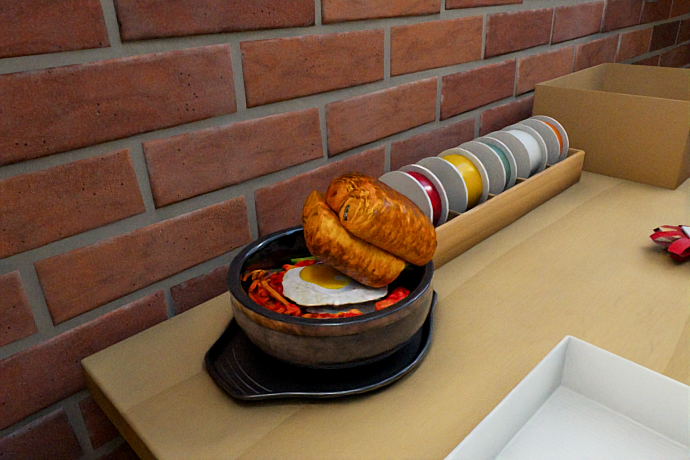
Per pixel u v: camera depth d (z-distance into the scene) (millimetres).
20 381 448
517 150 720
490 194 665
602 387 386
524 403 362
